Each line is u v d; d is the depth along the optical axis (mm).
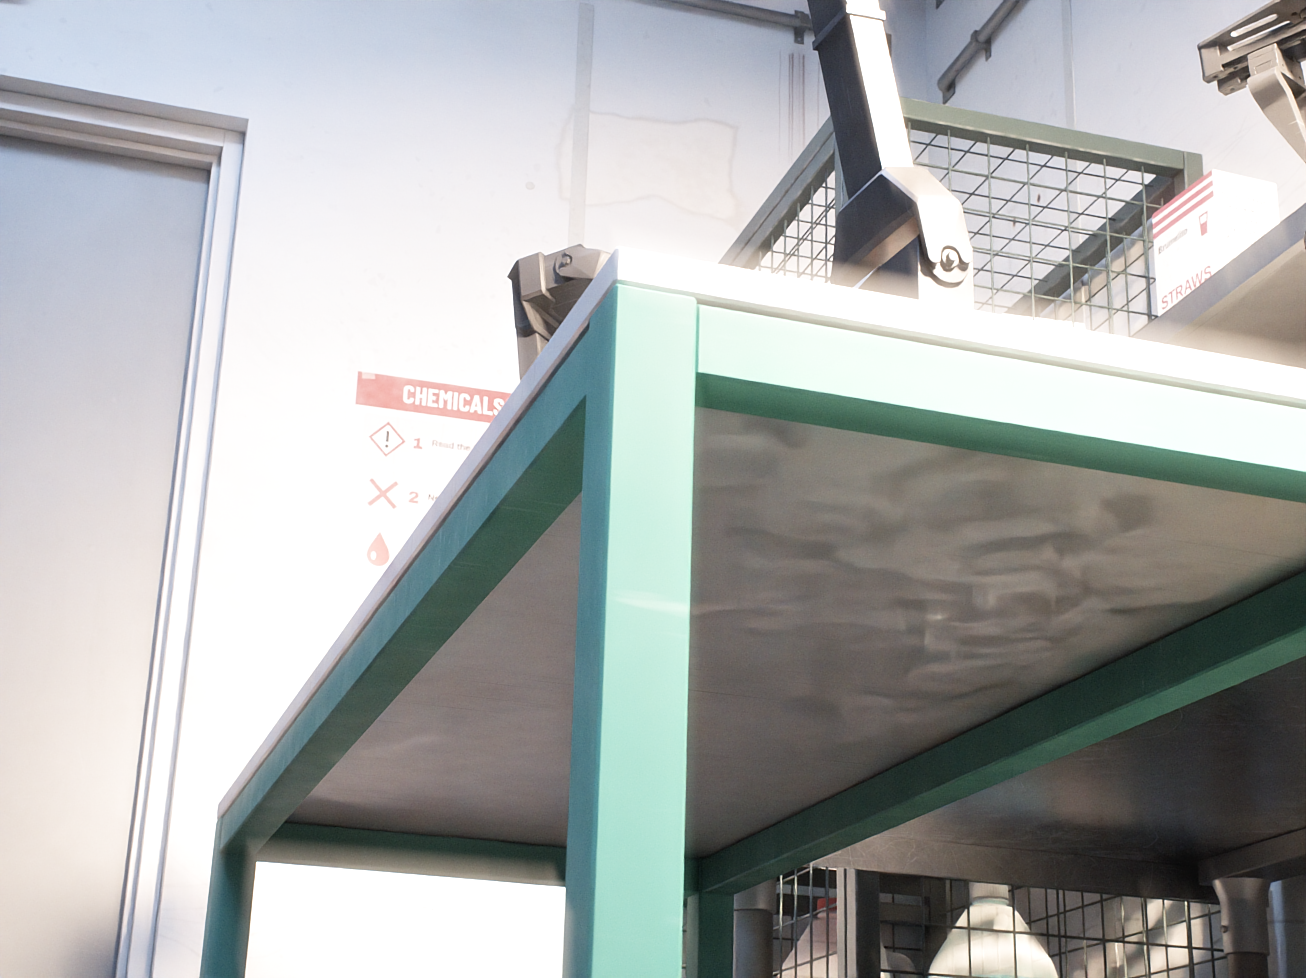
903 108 2532
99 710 2973
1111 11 2993
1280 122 1318
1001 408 849
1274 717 1687
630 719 751
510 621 1240
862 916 2176
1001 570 1124
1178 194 2639
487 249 3277
